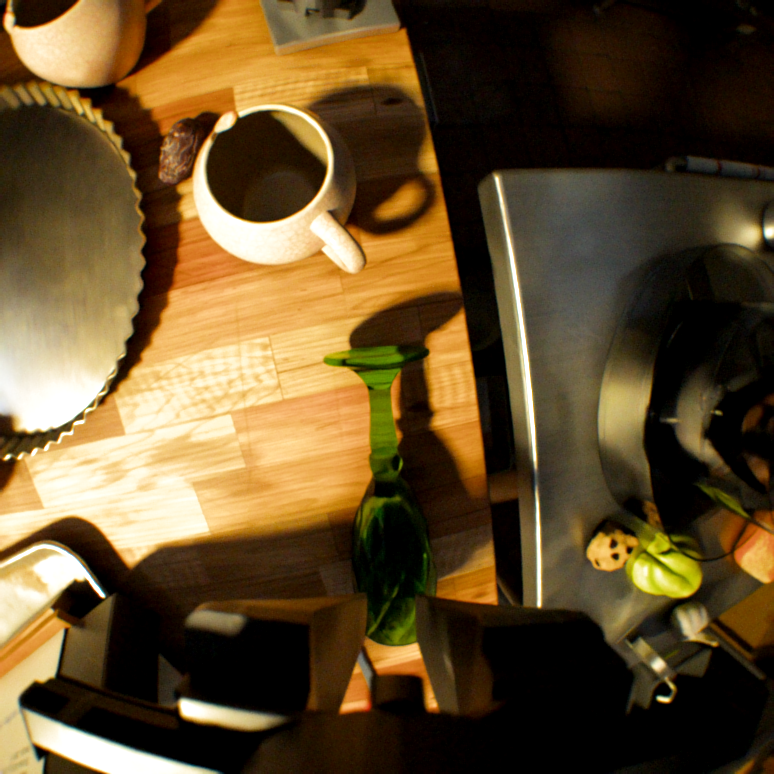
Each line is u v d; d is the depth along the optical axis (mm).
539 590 352
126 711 63
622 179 284
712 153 1229
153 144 220
